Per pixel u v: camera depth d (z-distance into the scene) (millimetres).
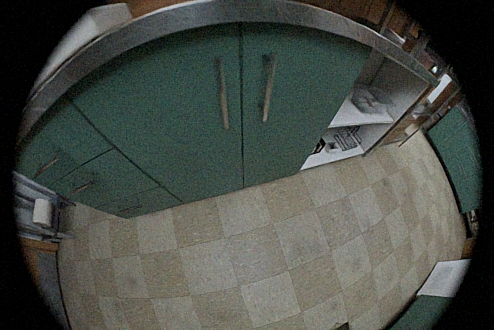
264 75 264
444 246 703
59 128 150
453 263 410
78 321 419
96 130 221
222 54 201
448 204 909
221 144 444
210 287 730
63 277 563
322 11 121
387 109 643
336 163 1059
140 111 244
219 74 202
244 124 393
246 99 315
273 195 952
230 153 503
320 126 490
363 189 978
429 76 213
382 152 1138
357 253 797
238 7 115
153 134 315
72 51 70
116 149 300
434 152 1268
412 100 440
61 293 479
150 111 256
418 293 545
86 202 434
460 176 787
